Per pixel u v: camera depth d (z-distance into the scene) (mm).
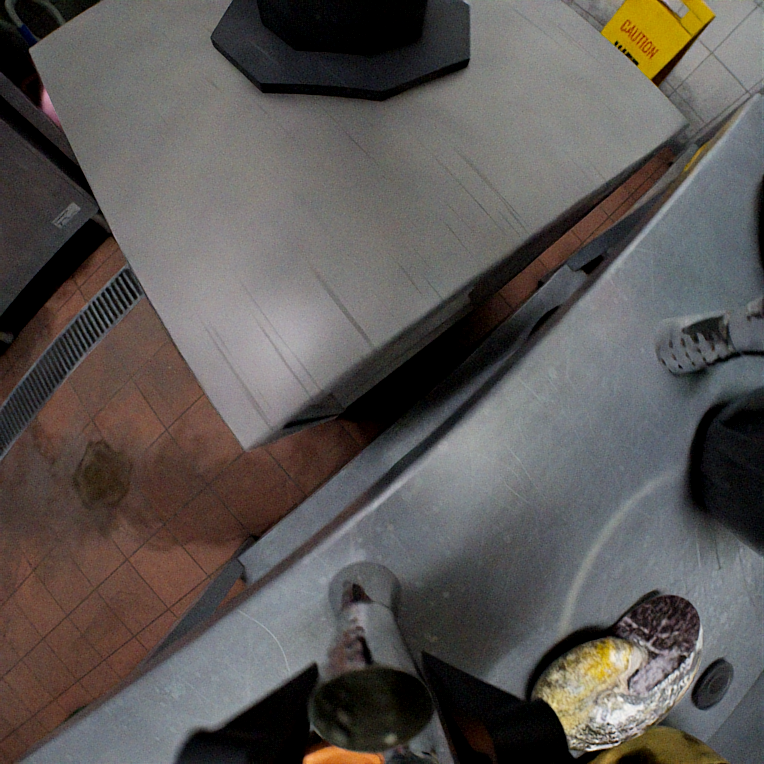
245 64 179
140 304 894
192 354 169
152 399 873
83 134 177
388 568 183
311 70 181
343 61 183
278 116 185
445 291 180
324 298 176
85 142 177
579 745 142
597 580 189
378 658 98
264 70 179
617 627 182
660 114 211
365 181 184
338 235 180
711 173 230
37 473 823
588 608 187
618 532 193
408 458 209
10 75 619
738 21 567
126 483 846
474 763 74
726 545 197
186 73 186
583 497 193
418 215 183
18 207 573
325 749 142
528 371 198
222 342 171
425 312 179
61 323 871
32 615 770
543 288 790
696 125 922
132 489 846
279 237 178
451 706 86
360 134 187
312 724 90
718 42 655
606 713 144
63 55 183
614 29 731
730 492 151
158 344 888
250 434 168
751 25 547
